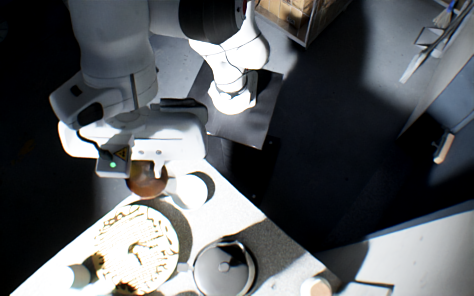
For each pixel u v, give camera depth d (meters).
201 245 0.786
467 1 2.306
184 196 0.881
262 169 1.780
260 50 0.903
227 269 0.557
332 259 1.003
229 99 1.124
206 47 0.949
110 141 0.349
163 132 0.391
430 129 1.529
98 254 0.735
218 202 0.869
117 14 0.306
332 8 2.400
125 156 0.329
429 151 1.602
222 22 0.355
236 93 1.097
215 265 0.578
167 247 0.752
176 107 0.391
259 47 0.904
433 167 1.369
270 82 1.267
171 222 0.832
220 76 1.033
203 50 0.961
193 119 0.384
